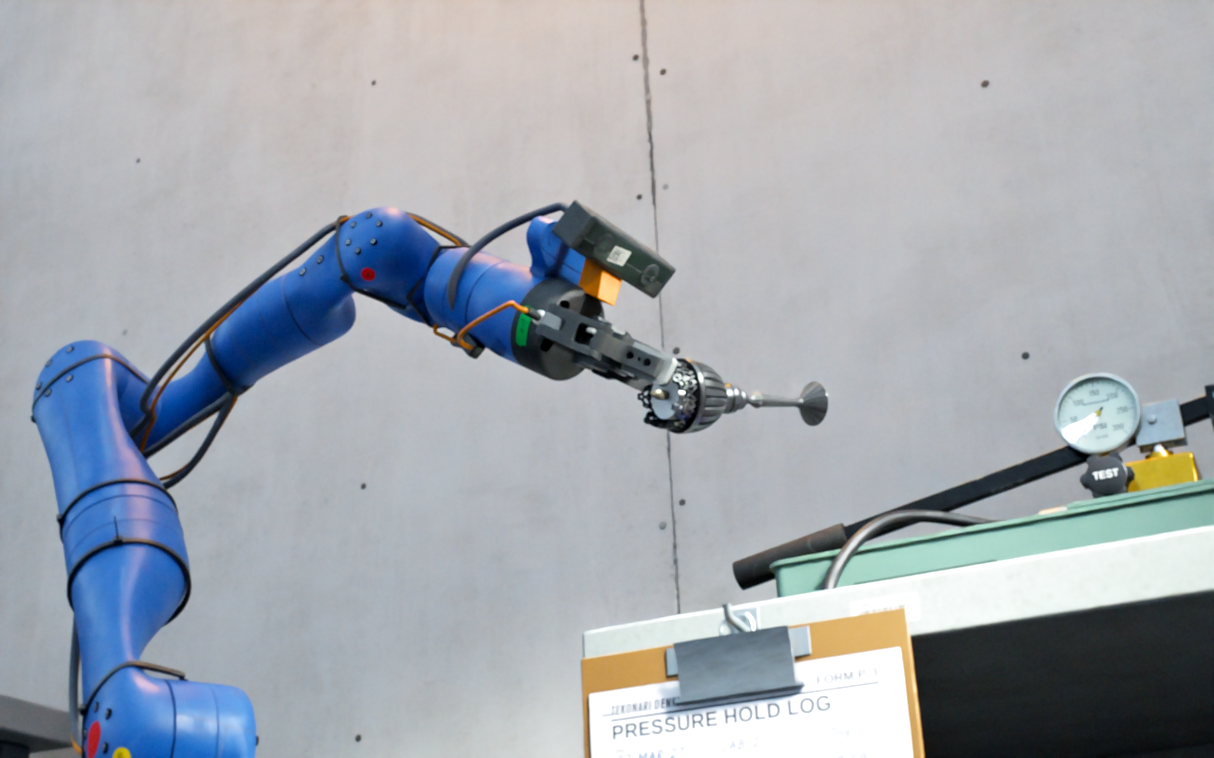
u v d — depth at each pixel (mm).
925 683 1161
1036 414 1675
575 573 1842
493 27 2197
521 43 2165
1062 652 1095
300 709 1937
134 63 2493
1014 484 1508
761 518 1766
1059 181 1757
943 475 1694
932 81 1870
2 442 2320
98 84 2512
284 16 2384
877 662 1027
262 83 2353
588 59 2105
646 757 1071
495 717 1820
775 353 1831
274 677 1970
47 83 2567
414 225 1339
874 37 1926
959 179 1810
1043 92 1803
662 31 2068
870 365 1775
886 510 1708
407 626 1914
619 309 1945
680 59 2039
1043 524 1400
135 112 2451
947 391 1726
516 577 1873
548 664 1815
